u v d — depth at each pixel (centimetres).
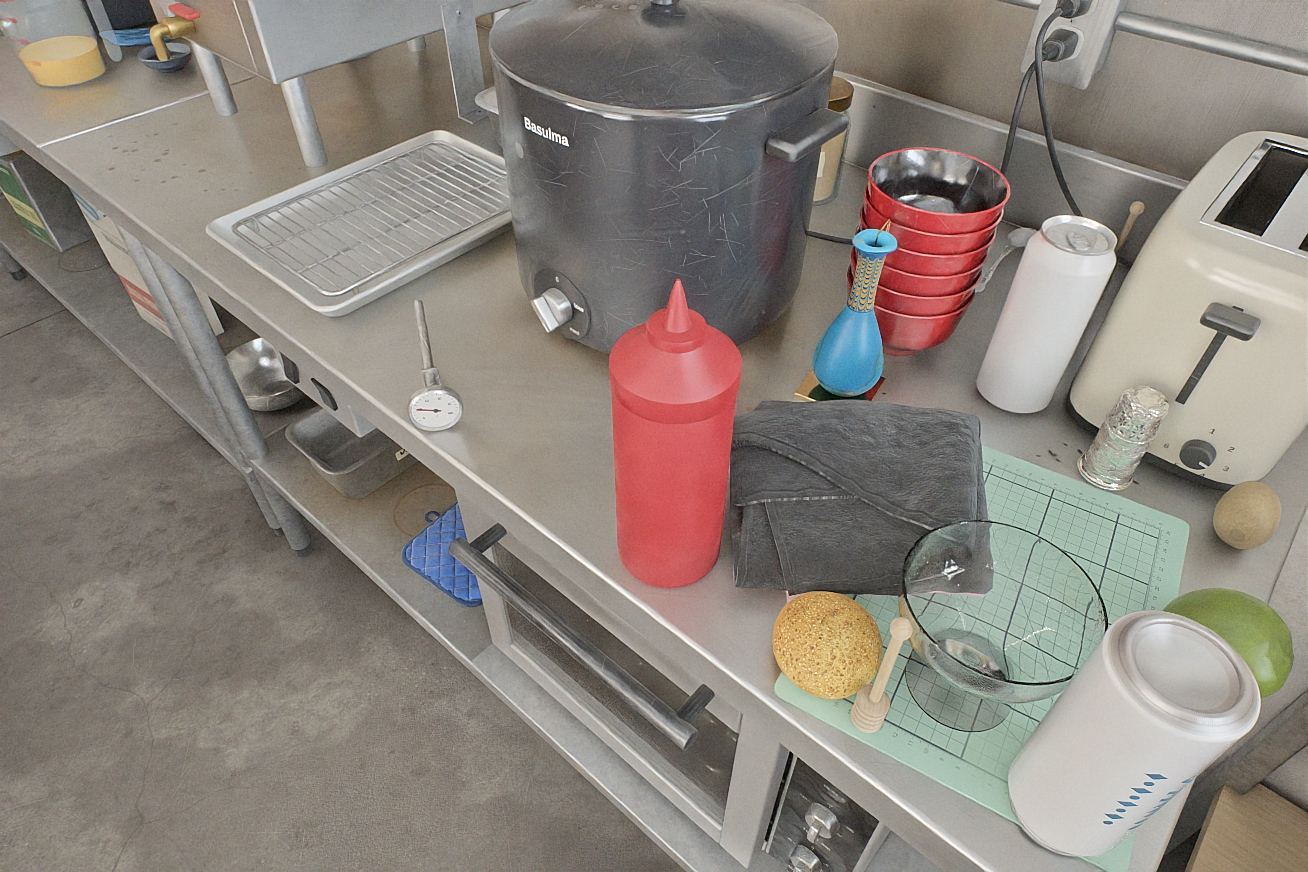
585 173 64.1
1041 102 76.8
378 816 135.4
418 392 68.2
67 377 211.0
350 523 140.3
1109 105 84.3
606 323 73.7
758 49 62.9
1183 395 63.5
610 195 64.4
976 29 89.0
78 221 211.5
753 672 55.4
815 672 52.2
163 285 123.7
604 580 60.8
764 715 55.1
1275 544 63.5
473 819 135.3
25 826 133.7
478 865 130.4
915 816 49.0
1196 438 64.8
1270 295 56.7
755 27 65.0
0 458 190.9
